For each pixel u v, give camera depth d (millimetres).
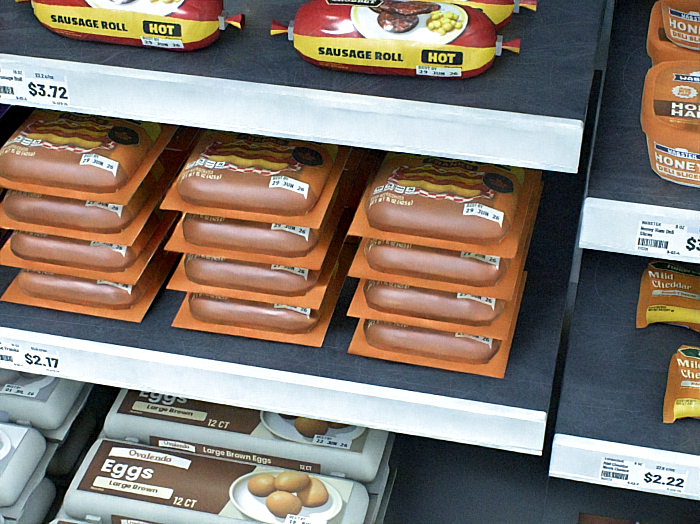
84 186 1089
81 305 1176
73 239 1142
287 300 1114
